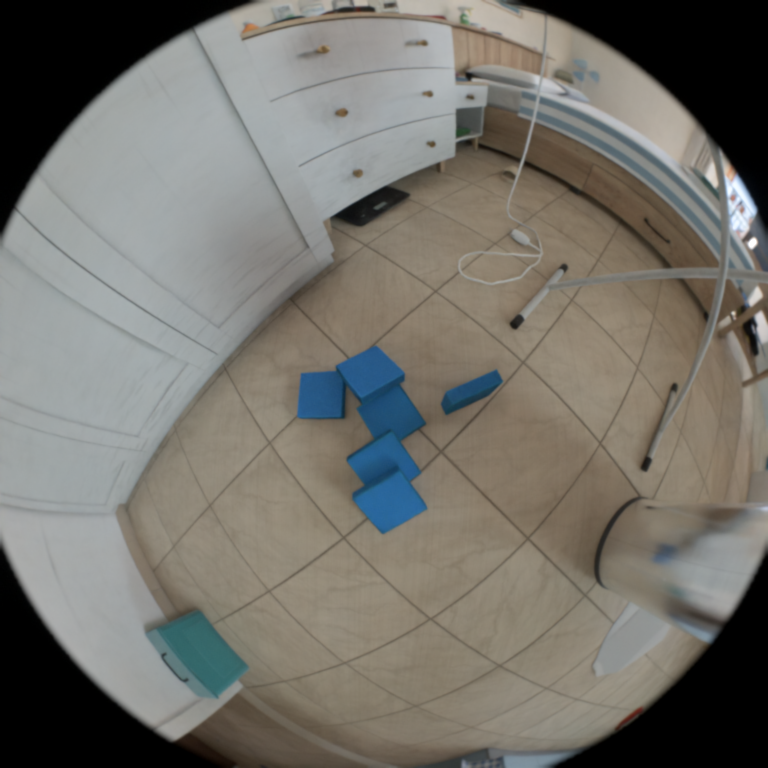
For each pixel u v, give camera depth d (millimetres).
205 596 527
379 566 520
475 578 477
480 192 825
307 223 553
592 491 483
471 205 801
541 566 454
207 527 599
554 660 322
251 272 557
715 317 158
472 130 837
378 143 570
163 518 626
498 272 693
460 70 519
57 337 192
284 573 538
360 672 413
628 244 666
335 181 620
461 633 429
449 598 470
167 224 297
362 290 737
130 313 347
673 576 142
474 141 887
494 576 470
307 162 505
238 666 391
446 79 384
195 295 475
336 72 263
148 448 668
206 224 369
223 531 590
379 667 416
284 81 230
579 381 567
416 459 583
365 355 623
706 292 414
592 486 487
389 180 742
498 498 527
